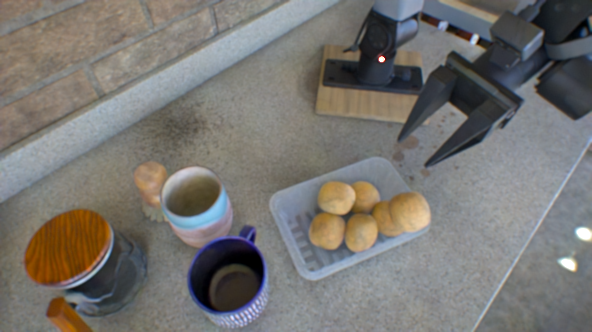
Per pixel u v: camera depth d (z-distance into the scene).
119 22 0.520
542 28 0.369
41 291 0.449
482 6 0.837
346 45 0.754
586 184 1.579
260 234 0.492
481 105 0.386
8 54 0.442
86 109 0.549
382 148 0.582
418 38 0.765
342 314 0.427
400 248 0.476
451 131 0.602
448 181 0.540
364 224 0.440
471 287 0.444
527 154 0.569
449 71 0.409
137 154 0.582
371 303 0.434
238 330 0.418
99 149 0.590
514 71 0.394
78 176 0.557
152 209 0.494
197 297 0.390
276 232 0.494
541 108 0.631
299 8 0.770
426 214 0.418
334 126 0.613
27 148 0.510
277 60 0.726
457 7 0.837
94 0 0.478
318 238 0.453
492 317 1.250
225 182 0.546
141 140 0.600
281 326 0.420
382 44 0.555
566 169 0.550
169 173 0.558
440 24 1.264
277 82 0.685
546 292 1.299
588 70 0.366
